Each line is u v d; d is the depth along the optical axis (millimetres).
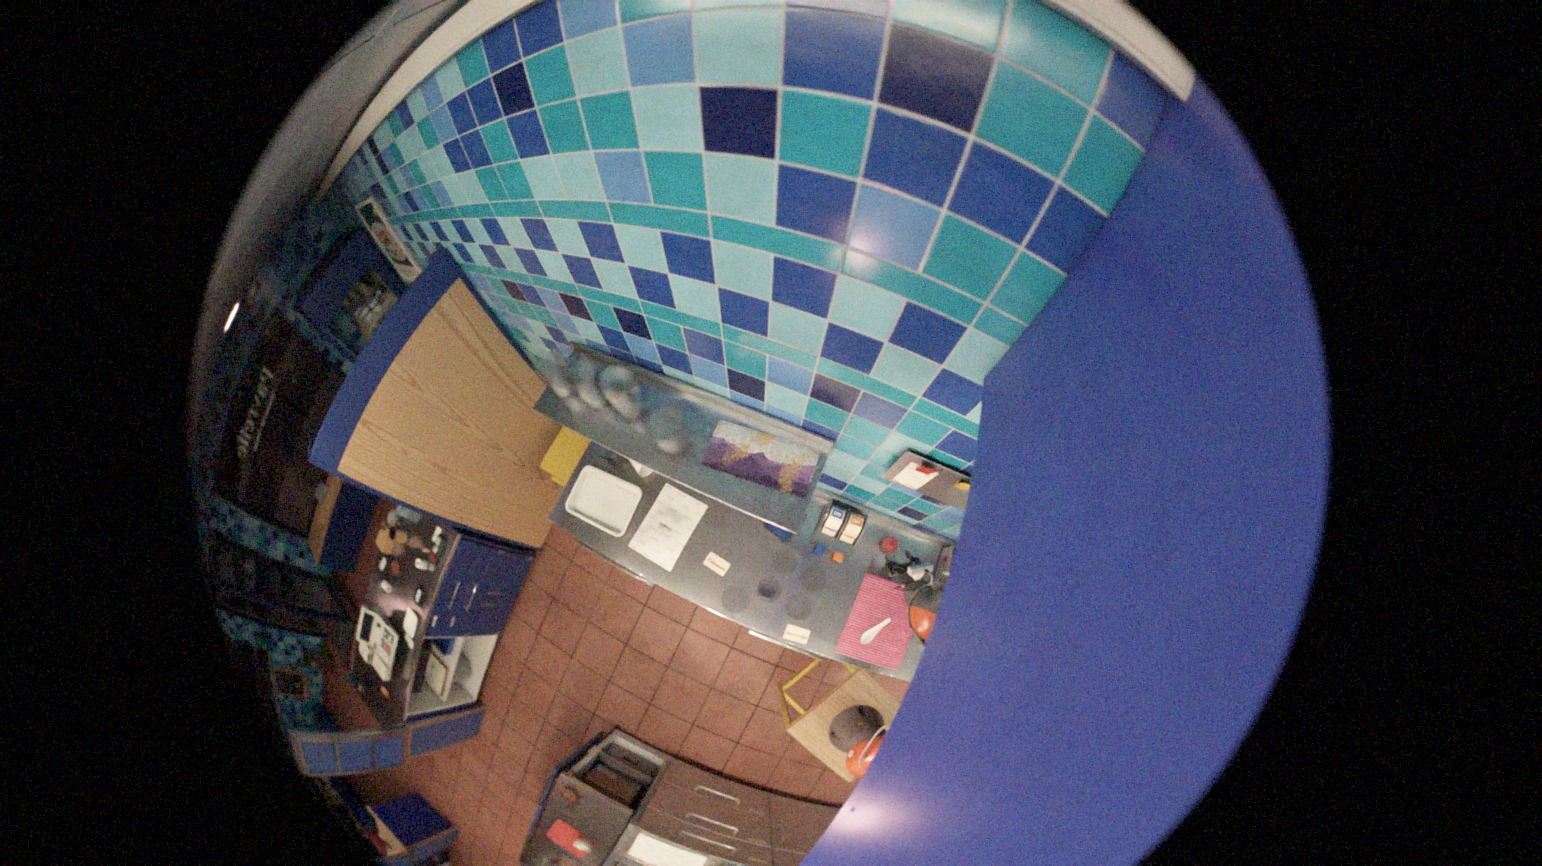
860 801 258
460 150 422
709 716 1748
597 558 2141
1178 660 59
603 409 1050
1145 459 148
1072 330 284
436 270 830
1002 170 248
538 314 1039
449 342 1027
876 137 288
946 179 295
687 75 273
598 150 411
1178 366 121
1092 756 75
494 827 1016
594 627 1953
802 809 1292
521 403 1575
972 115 211
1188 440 107
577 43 221
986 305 417
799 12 169
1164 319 136
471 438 1311
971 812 125
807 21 178
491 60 217
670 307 745
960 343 501
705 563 1306
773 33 201
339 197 614
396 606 1108
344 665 1329
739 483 962
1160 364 142
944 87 198
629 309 813
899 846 149
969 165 265
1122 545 149
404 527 1298
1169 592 90
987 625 272
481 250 788
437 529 1312
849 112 271
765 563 1310
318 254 925
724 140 356
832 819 1211
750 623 1217
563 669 1813
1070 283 295
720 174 409
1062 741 107
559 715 1665
